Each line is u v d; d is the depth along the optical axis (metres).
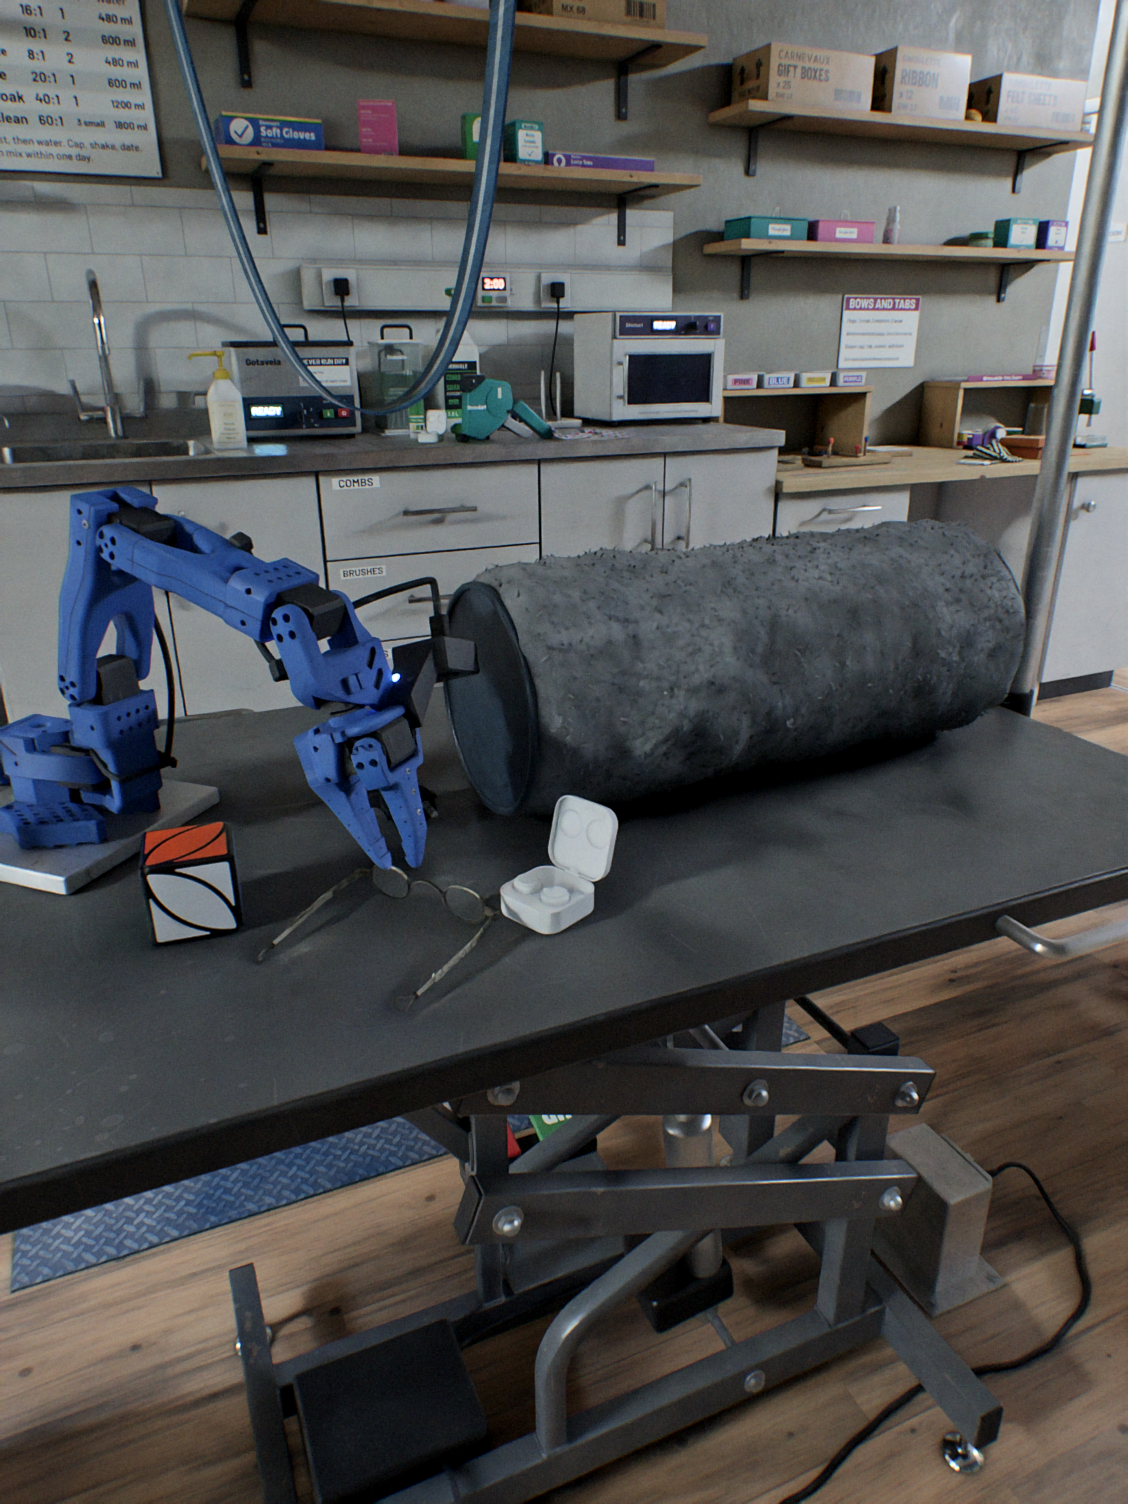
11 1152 0.468
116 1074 0.517
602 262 2.767
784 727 0.781
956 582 0.841
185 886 0.616
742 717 0.752
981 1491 1.046
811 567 0.804
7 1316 1.242
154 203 2.308
